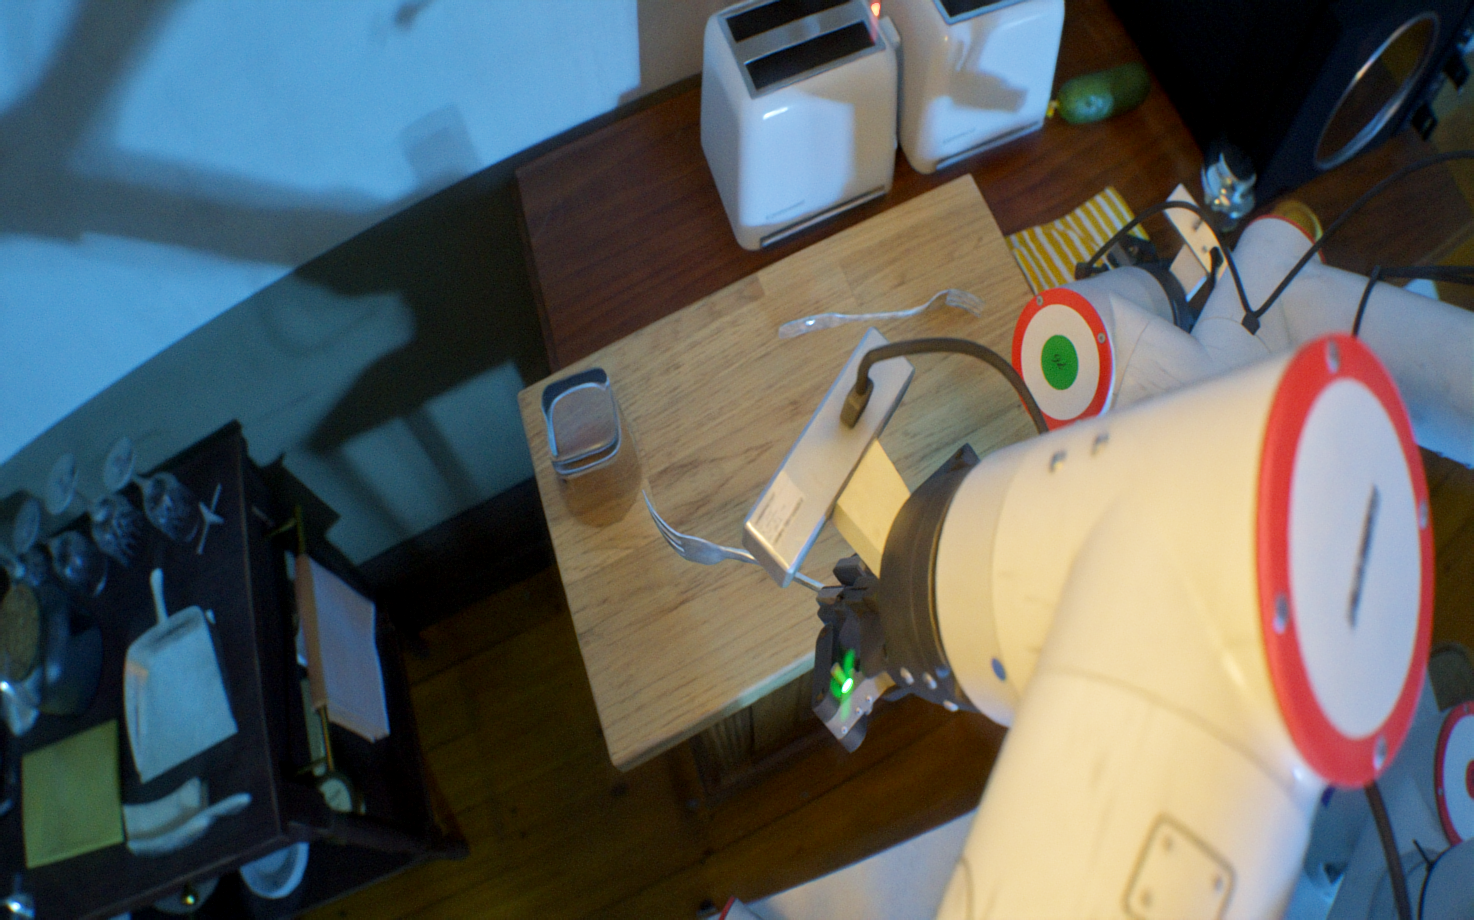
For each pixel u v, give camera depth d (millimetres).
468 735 1621
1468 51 2409
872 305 786
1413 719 733
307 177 790
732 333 776
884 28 788
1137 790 142
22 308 671
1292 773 139
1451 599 1670
